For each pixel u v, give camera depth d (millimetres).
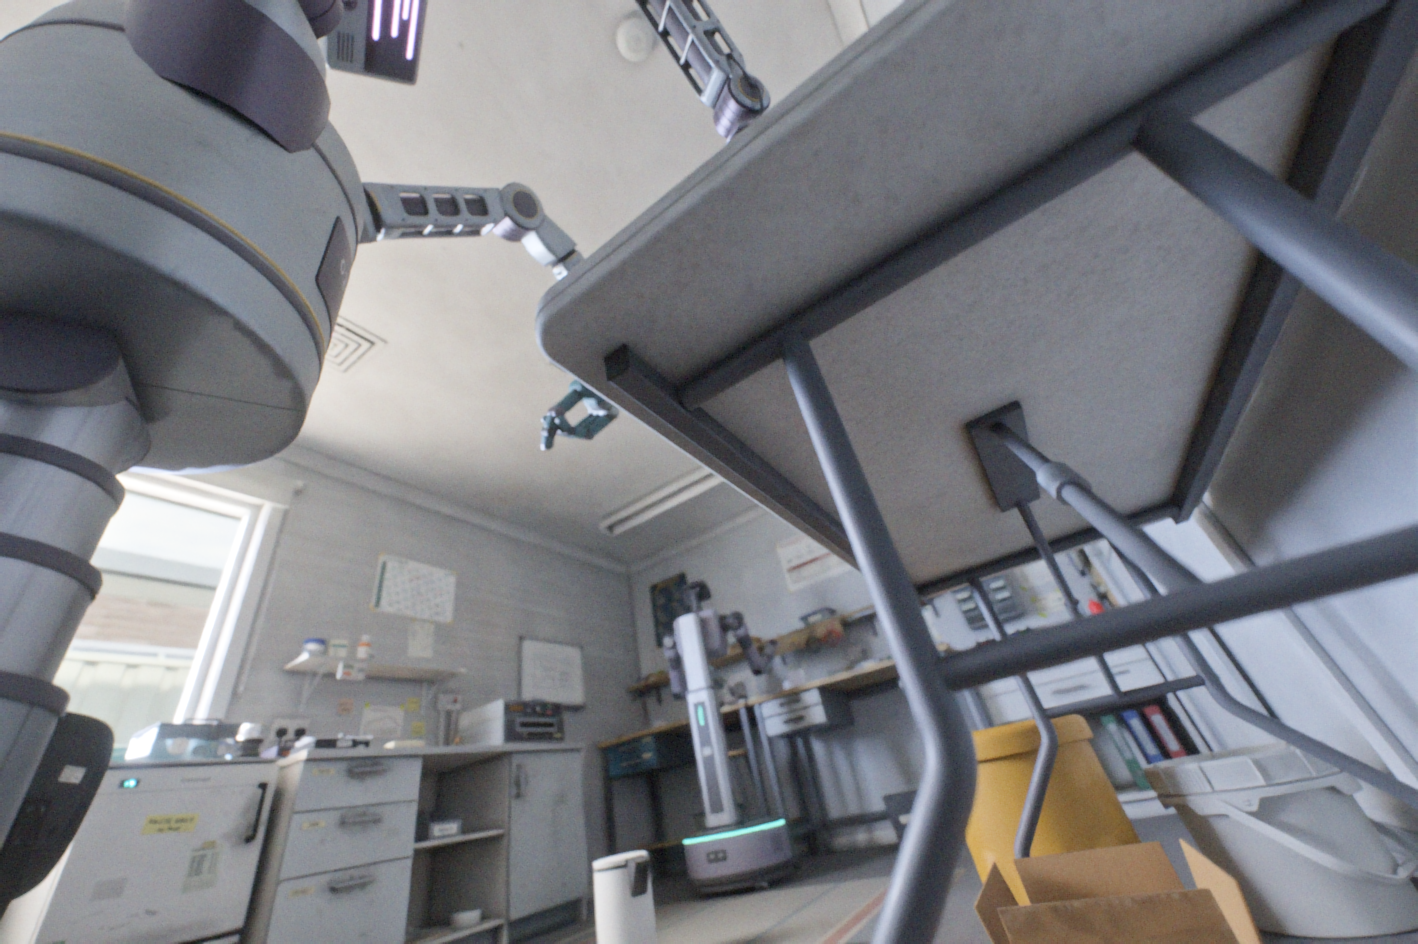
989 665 270
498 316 2434
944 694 276
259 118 573
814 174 344
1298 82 347
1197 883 634
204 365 514
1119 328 531
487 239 2119
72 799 1342
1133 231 429
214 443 602
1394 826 1179
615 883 1546
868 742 3362
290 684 2469
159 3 543
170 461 615
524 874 2357
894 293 441
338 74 1607
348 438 2941
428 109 1720
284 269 549
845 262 407
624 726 4132
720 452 547
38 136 425
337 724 2554
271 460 2837
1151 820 2192
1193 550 1499
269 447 623
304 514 2855
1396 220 450
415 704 2896
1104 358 570
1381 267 239
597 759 3769
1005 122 336
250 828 1768
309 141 639
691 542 4752
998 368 553
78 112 454
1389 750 861
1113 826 1037
